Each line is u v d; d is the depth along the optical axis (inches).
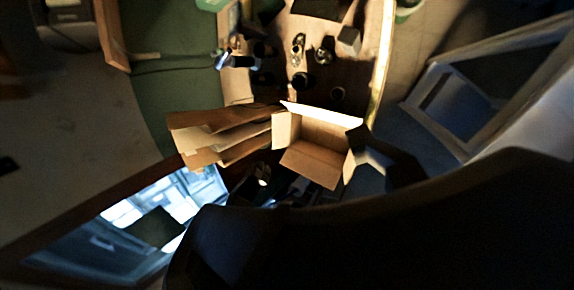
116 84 7.98
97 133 7.02
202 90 19.52
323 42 8.81
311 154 11.90
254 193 3.94
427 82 16.63
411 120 25.36
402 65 22.00
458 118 12.31
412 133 26.17
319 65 9.99
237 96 19.93
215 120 7.75
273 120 10.72
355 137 2.35
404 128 27.42
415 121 24.64
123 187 10.54
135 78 9.87
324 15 7.51
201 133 8.79
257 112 10.75
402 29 18.04
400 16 14.47
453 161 18.88
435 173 23.47
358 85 8.69
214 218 2.59
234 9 11.72
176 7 10.08
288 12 9.08
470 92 9.42
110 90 7.53
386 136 31.93
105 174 8.19
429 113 16.44
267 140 12.48
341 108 10.43
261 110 11.35
